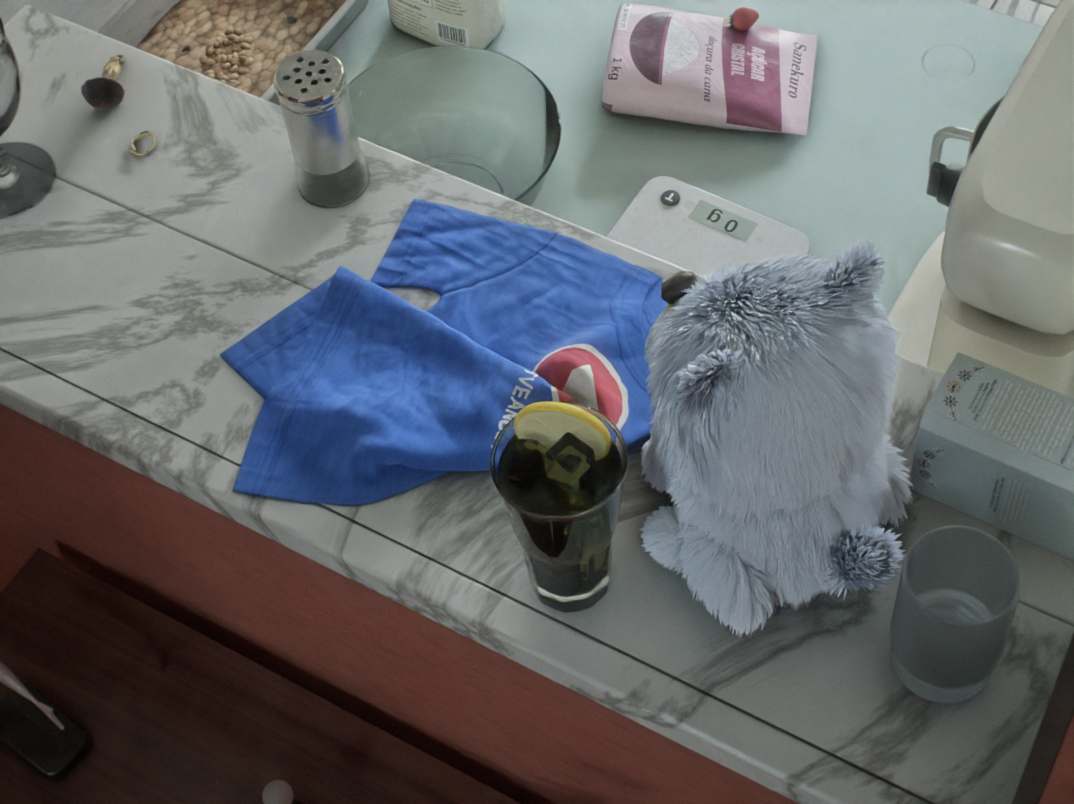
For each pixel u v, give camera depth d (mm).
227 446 1295
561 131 1765
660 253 1644
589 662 1178
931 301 1573
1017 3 2912
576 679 1179
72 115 1500
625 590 1208
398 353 1325
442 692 1420
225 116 1490
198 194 1440
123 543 1558
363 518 1253
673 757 1274
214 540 1433
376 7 1884
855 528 1141
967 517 1227
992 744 1130
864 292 1084
